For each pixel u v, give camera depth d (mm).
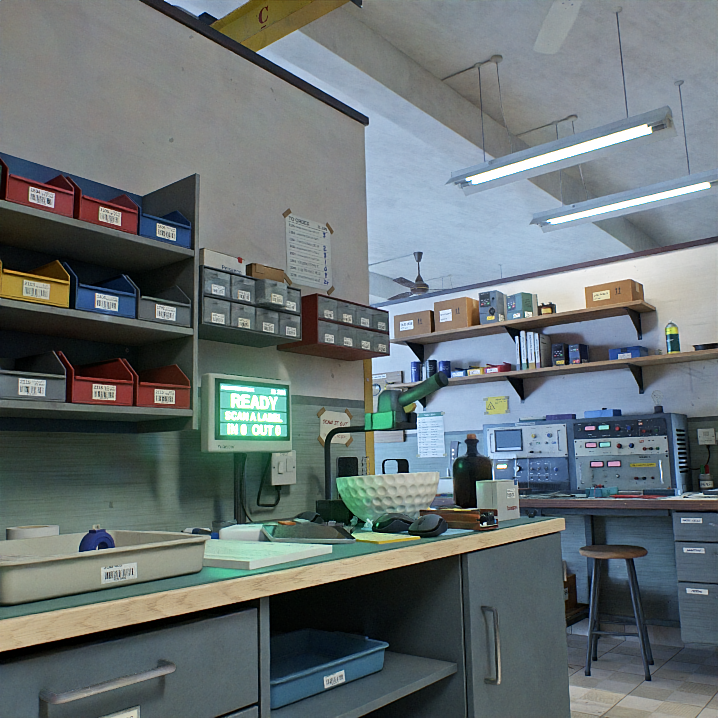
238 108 1893
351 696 1202
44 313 1202
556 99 4681
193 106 1770
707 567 2938
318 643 1467
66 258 1447
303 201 2057
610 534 3914
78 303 1244
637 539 3819
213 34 1834
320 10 2360
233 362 1779
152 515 1546
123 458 1506
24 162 1398
